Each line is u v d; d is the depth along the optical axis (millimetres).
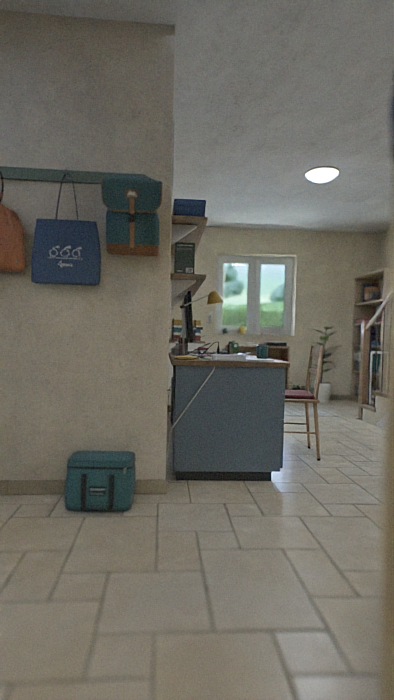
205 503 2366
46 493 2443
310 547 1895
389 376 853
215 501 2394
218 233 6618
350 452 3551
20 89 2385
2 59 2376
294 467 3081
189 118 3409
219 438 2727
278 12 2325
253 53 2644
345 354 6791
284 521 2157
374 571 1719
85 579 1607
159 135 2437
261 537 1975
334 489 2646
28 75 2386
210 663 1213
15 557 1757
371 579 1661
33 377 2430
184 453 2716
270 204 5464
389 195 5074
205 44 2575
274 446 2751
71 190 2416
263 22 2396
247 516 2207
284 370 2743
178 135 3691
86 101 2408
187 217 2727
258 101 3153
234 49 2612
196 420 2715
